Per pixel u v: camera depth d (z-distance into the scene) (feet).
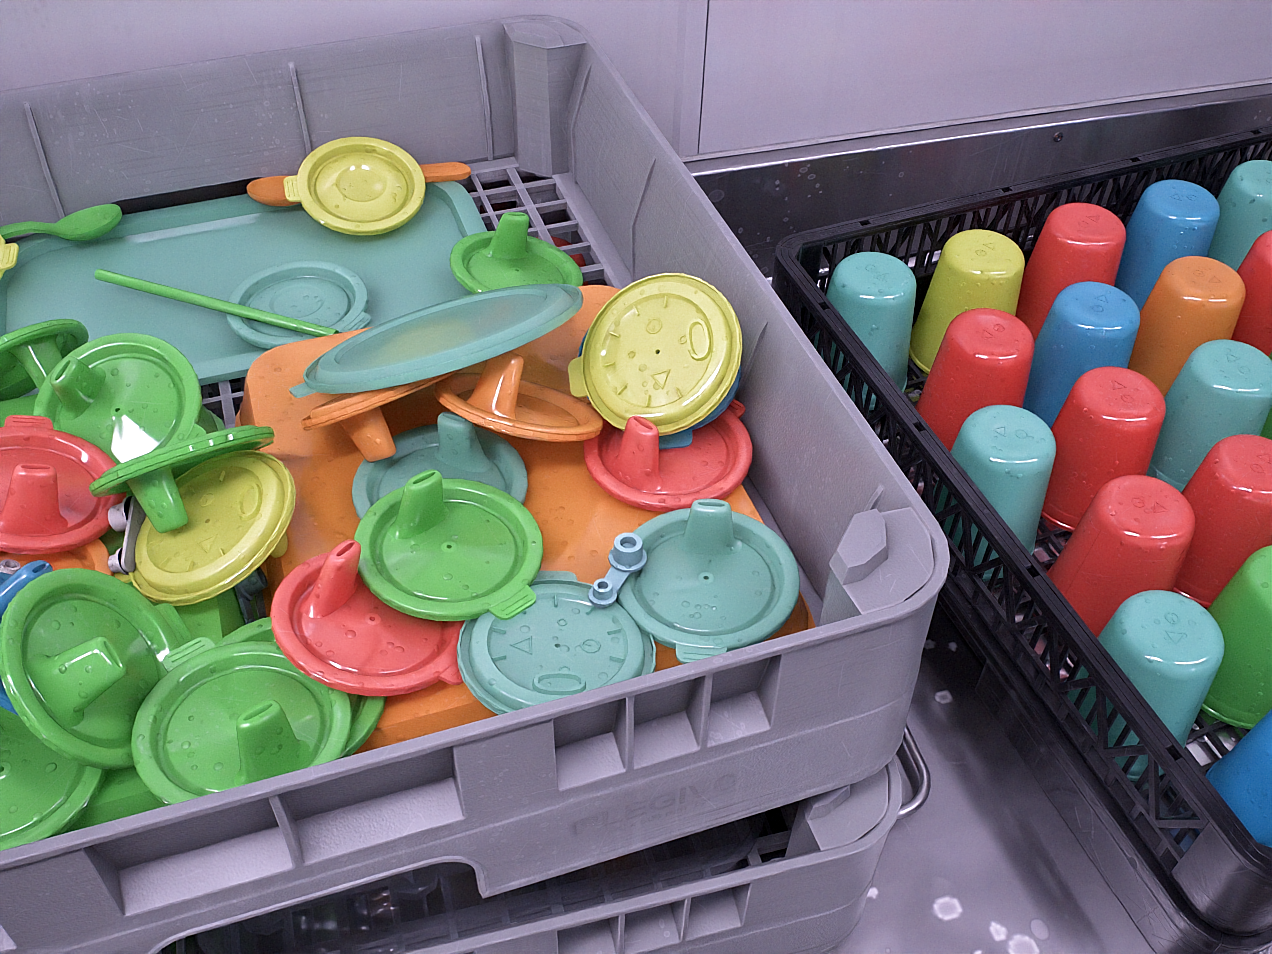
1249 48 3.148
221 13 2.363
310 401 1.928
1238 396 2.458
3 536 1.597
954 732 2.279
